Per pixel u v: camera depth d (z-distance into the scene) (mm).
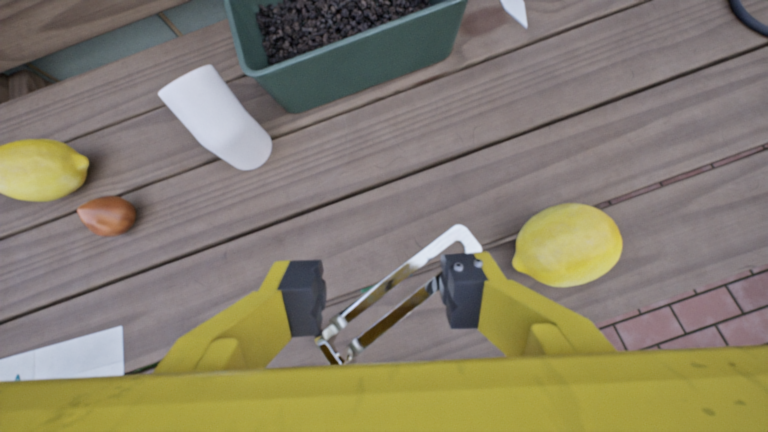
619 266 244
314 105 301
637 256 245
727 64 275
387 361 245
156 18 404
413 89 303
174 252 288
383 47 255
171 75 339
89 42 405
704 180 253
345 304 260
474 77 299
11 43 341
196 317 270
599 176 263
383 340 249
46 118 343
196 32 351
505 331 77
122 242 296
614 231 198
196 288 277
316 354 252
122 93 340
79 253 298
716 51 279
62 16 334
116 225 275
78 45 403
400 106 300
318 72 257
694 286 235
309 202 285
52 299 290
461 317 85
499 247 258
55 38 351
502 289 75
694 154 259
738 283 985
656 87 277
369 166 288
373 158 289
